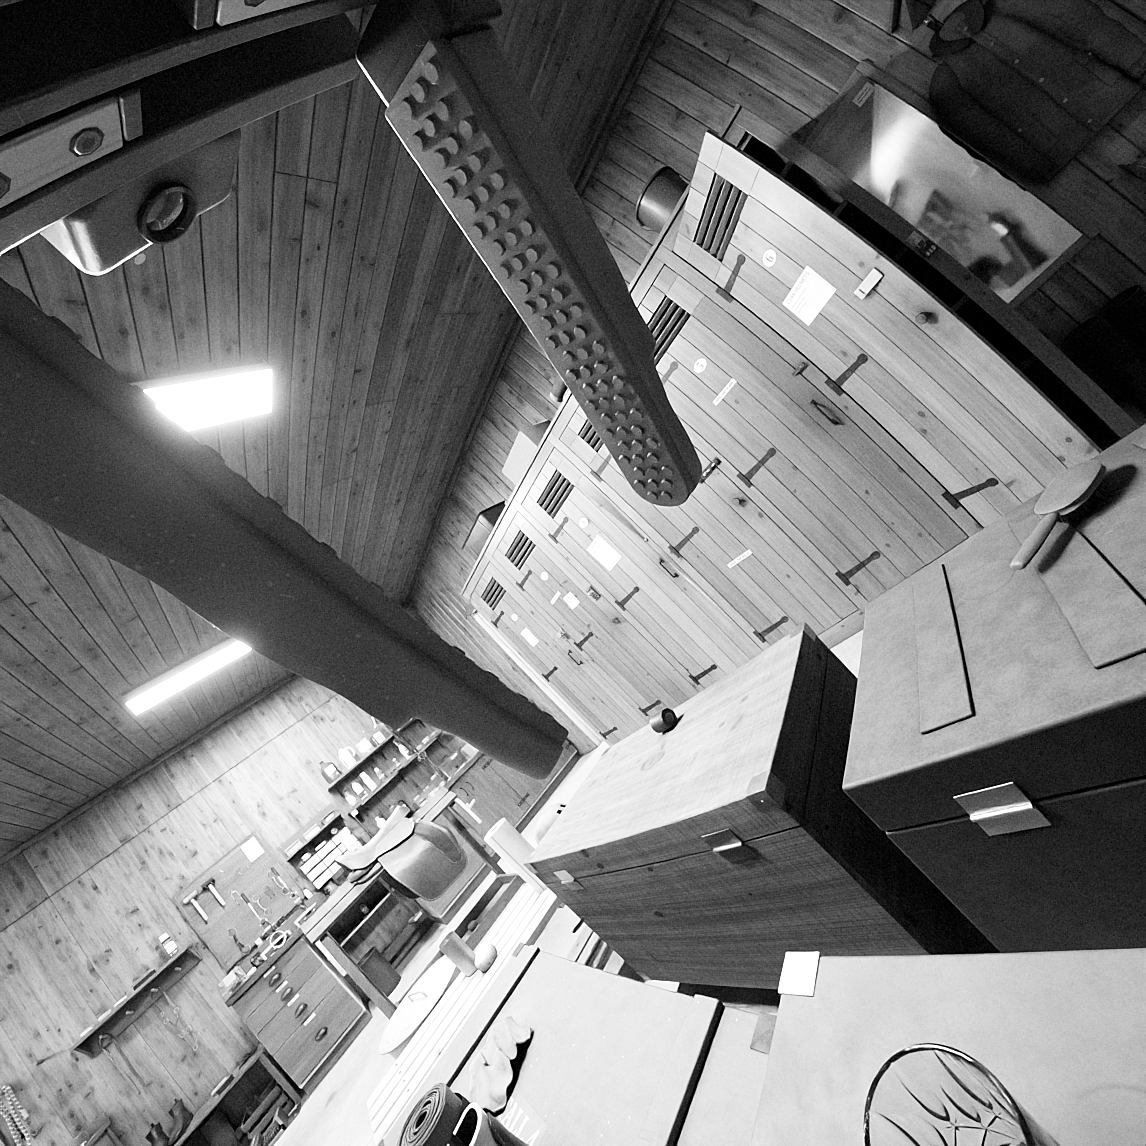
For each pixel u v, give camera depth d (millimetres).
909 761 491
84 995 2437
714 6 1664
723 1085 408
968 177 1496
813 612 2185
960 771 445
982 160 1448
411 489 3779
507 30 1435
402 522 4095
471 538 3697
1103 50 1105
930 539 1728
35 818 2635
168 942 2755
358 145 1420
